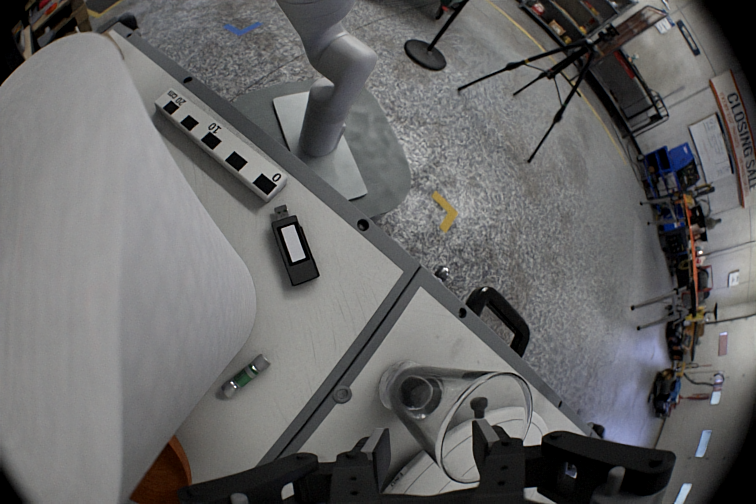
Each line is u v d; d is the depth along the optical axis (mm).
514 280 1198
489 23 1759
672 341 2321
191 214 61
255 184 240
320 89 464
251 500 54
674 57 1123
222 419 207
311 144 609
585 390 1319
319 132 558
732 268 1730
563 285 1335
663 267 2533
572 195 1537
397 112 1149
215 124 235
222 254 101
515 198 1298
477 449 99
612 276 1617
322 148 625
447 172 1172
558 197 1459
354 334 262
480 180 1232
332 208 277
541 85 1759
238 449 204
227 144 237
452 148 1211
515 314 365
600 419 1381
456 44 1451
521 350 360
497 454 70
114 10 698
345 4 214
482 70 1468
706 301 2770
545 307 1252
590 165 1776
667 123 2020
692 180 1695
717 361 1822
